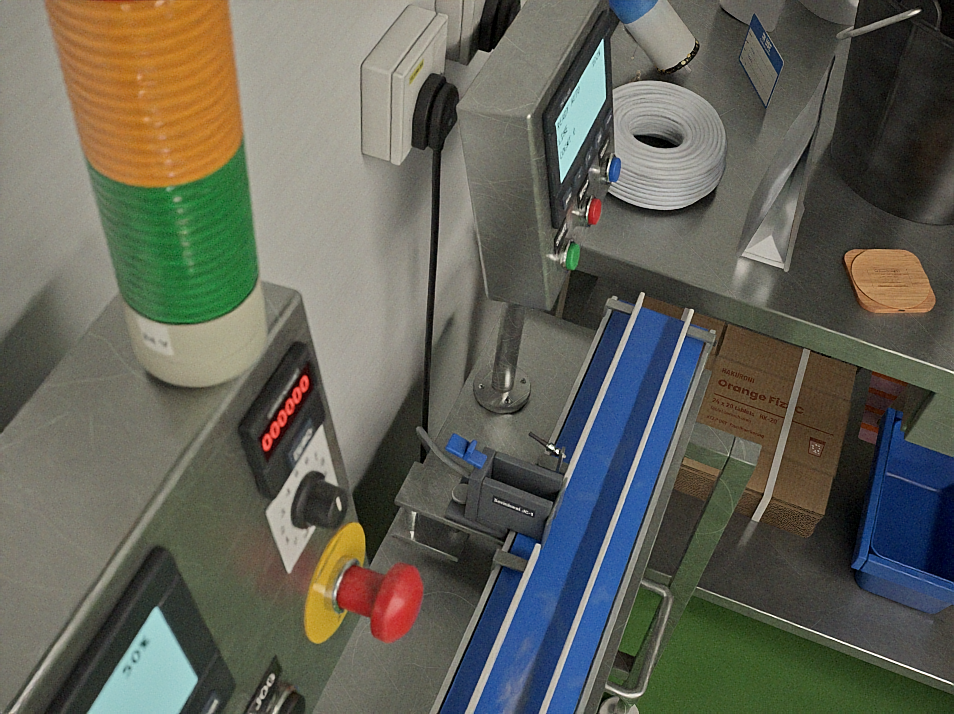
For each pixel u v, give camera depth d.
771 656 1.896
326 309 0.919
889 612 1.719
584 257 1.251
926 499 1.851
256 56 0.644
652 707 1.824
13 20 0.434
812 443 1.822
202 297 0.373
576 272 2.319
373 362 1.112
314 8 0.696
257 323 0.407
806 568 1.757
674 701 1.833
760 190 1.249
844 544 1.790
